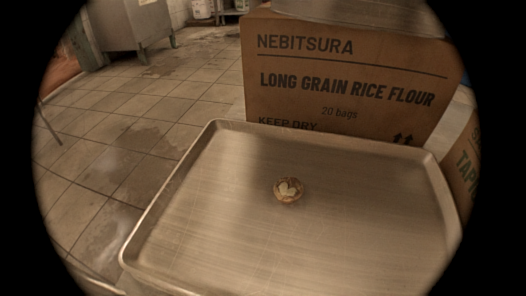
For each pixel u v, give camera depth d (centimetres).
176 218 24.1
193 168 30.1
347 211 24.2
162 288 18.8
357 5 22.8
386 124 37.3
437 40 25.0
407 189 26.0
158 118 87.5
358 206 24.6
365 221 23.0
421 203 24.2
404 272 18.3
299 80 35.8
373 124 38.1
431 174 27.1
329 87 35.2
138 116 89.4
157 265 19.9
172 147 73.0
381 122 37.3
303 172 29.0
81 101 105.1
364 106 36.0
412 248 20.1
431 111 32.8
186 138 76.6
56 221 49.8
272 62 34.7
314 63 33.0
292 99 38.8
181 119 86.2
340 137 32.0
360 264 19.5
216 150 32.9
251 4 53.8
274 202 25.5
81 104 102.3
